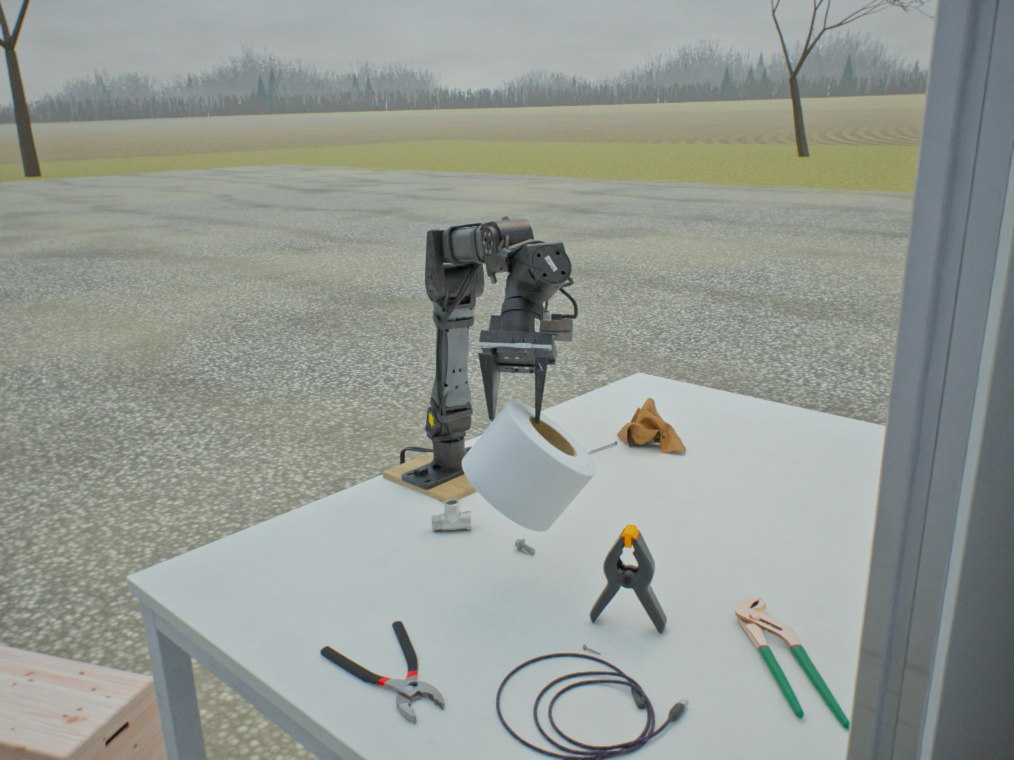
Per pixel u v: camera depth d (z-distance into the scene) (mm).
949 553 441
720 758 909
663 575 1268
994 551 493
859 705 497
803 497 1508
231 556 1352
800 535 1376
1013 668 629
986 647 533
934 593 451
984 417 413
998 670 582
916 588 457
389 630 1149
